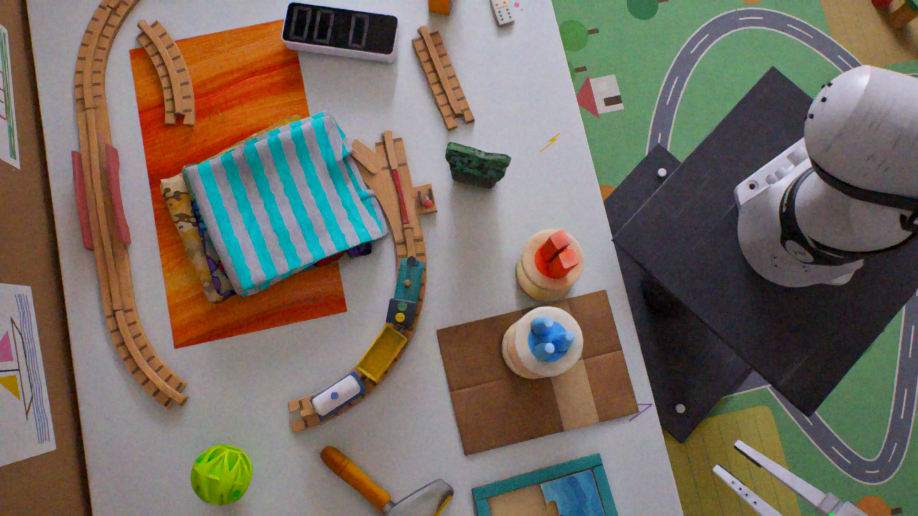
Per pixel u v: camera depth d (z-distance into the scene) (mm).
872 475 1573
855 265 944
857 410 1595
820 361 1007
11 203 998
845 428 1589
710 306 1018
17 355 936
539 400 1027
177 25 1122
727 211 1041
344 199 1057
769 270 1007
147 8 1126
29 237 1024
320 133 1064
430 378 1035
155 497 1006
